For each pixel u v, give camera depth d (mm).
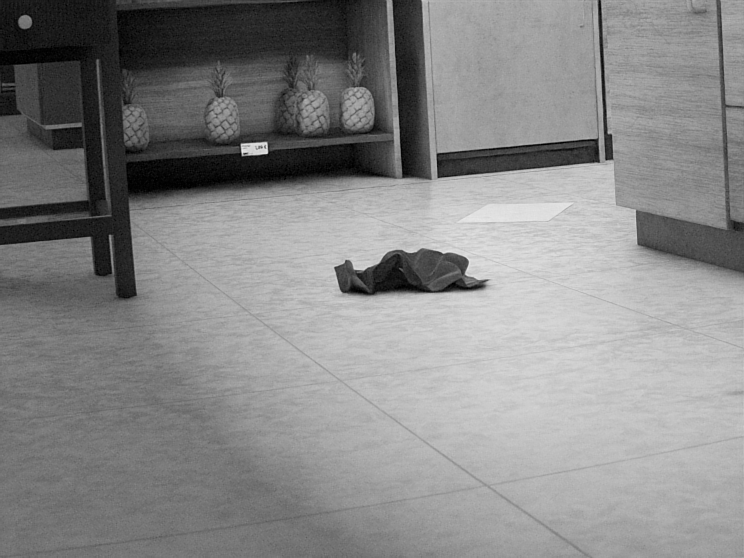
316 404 2145
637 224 3449
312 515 1653
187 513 1658
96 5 2807
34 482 1763
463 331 2614
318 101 4938
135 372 2356
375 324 2697
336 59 5371
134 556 1512
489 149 5032
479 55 4987
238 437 1976
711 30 2999
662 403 2090
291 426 2029
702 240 3188
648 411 2052
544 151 5143
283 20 5280
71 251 3652
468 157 5020
